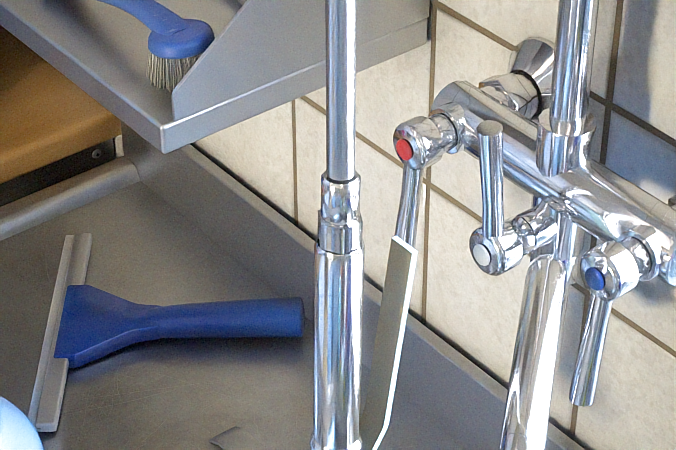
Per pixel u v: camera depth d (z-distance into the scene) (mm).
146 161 1554
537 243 987
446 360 1267
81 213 1539
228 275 1465
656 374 1099
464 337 1267
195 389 1348
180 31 1061
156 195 1561
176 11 1152
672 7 959
